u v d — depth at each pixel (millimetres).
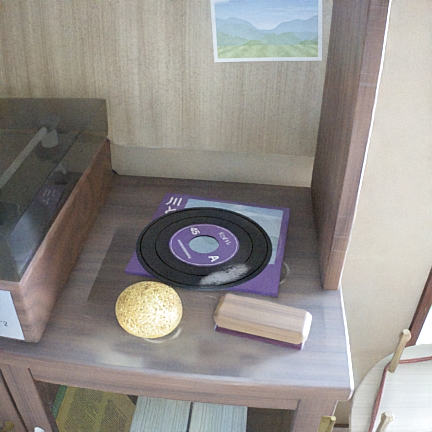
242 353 520
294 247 671
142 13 668
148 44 692
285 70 696
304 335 511
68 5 667
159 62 706
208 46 687
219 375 495
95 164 660
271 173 832
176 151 826
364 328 1010
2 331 490
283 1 641
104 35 689
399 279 930
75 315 557
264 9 650
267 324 517
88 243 667
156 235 672
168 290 550
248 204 743
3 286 457
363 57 443
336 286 595
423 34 676
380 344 1033
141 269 618
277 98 720
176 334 539
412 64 704
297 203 759
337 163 556
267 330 516
